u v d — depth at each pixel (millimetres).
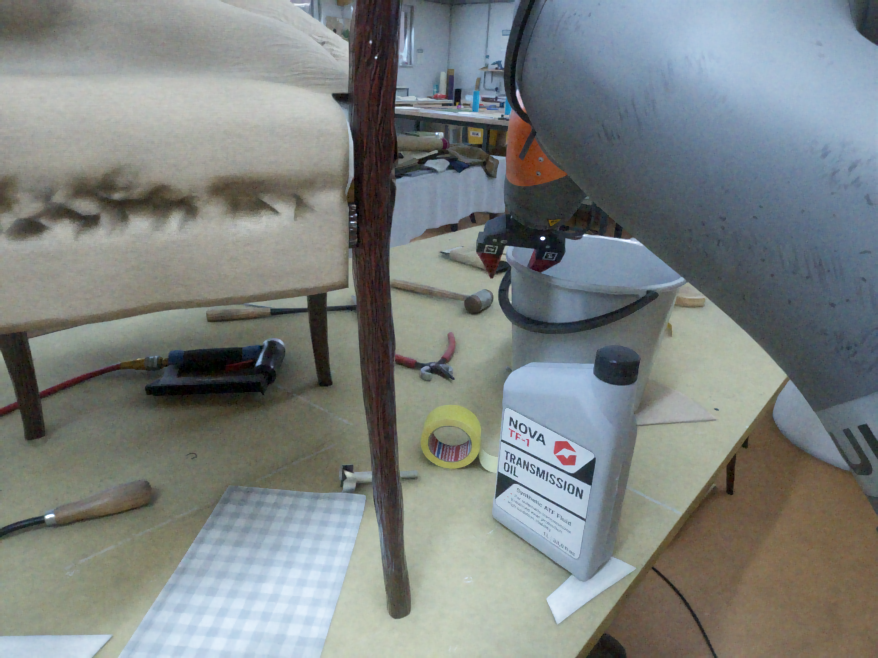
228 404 908
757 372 1082
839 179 171
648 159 208
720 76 187
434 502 721
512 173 668
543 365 615
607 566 636
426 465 788
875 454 188
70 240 361
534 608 584
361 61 404
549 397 574
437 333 1185
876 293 171
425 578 613
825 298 183
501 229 784
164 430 838
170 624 550
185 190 378
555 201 666
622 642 1446
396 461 527
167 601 573
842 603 1584
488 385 996
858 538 1815
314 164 409
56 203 352
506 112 6180
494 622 567
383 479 525
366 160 434
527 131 595
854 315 177
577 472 575
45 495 706
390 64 411
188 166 373
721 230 200
